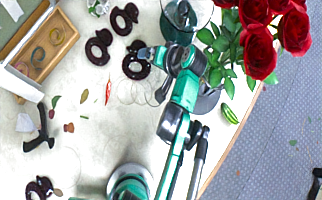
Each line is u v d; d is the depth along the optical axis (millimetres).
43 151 643
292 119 968
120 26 736
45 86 731
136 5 747
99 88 676
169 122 303
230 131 494
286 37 203
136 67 666
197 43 629
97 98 665
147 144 565
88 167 587
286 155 902
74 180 582
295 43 189
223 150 482
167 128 302
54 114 684
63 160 616
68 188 576
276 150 948
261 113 1085
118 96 648
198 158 239
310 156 816
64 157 619
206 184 463
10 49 787
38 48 780
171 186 241
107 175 563
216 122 520
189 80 322
